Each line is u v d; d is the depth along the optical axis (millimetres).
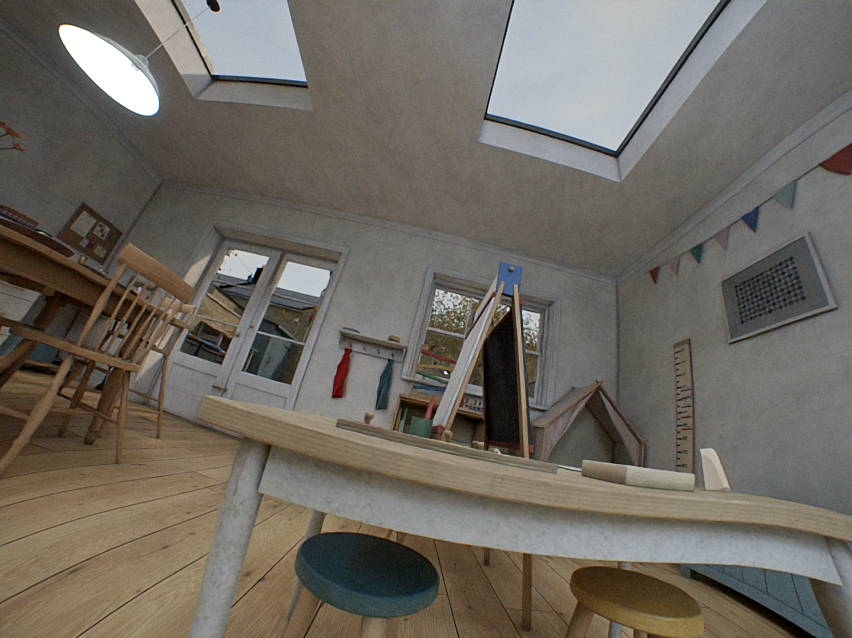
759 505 295
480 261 3341
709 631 769
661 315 2546
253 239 3339
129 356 1304
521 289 3241
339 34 1625
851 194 1177
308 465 315
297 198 3285
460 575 1050
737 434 1554
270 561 815
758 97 1342
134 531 686
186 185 3361
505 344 1219
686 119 1602
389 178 2750
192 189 3371
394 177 2726
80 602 445
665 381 2320
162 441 1686
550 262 3384
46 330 2380
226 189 3342
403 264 3244
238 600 587
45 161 2111
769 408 1392
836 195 1229
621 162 2229
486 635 679
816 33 1099
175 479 1182
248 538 293
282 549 918
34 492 689
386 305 3063
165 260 3021
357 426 414
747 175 1757
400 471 286
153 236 3113
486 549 1214
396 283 3158
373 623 358
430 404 989
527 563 789
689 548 309
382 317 3015
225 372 2905
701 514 288
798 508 298
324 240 3267
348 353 2782
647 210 2371
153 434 1758
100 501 756
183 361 2894
